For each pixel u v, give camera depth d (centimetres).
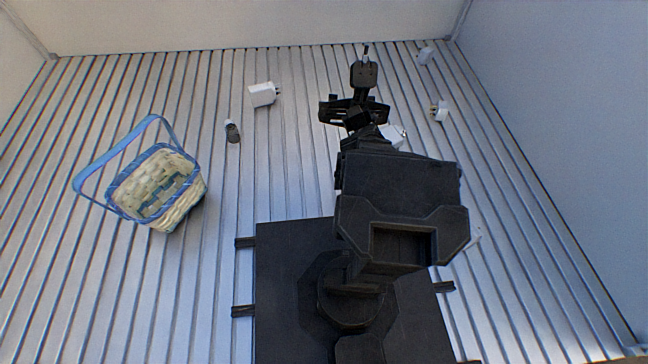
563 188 73.1
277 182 77.6
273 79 99.9
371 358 49.6
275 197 75.2
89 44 101.2
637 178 56.9
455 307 61.9
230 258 66.4
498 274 65.9
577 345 58.6
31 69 96.4
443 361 54.3
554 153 74.8
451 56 109.4
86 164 79.3
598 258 65.8
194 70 101.5
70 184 75.8
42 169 79.0
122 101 92.5
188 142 84.2
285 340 55.5
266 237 66.5
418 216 20.9
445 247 19.6
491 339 58.8
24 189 74.7
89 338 57.3
